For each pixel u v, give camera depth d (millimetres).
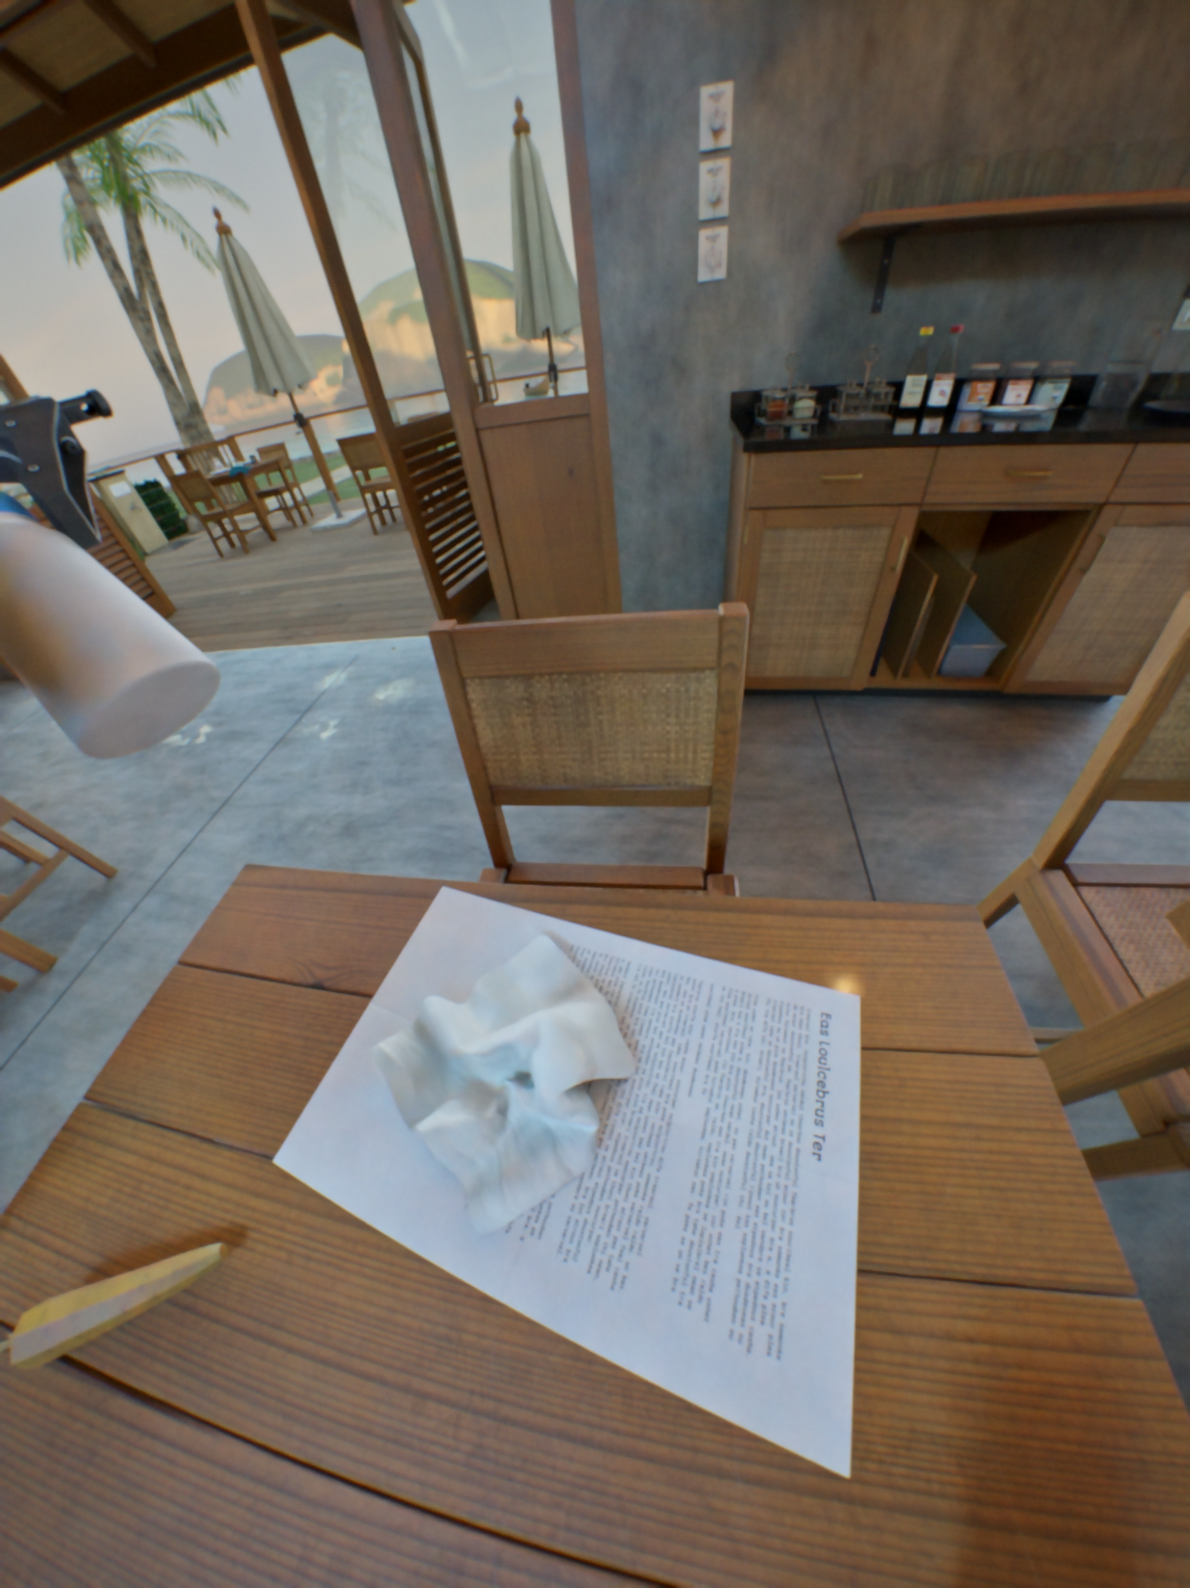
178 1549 183
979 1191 250
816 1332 220
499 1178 278
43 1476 201
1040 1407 189
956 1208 247
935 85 955
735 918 401
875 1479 182
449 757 1802
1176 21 812
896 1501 177
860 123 1023
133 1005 1194
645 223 1228
